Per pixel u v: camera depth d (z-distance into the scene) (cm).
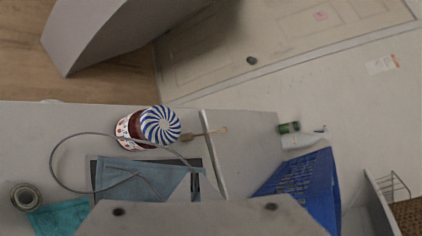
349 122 88.0
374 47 78.5
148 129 22.2
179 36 159.3
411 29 62.7
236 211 8.3
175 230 6.6
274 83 112.5
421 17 57.2
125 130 24.1
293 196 41.0
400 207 37.7
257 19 118.1
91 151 22.8
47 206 14.5
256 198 9.5
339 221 59.2
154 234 6.2
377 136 78.7
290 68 106.9
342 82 90.2
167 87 164.1
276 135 92.2
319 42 96.4
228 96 130.1
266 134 80.6
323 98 96.4
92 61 106.4
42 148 17.1
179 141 38.1
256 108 118.8
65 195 17.3
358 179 82.5
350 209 81.4
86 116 23.8
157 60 173.9
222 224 7.2
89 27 67.1
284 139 95.9
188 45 152.6
